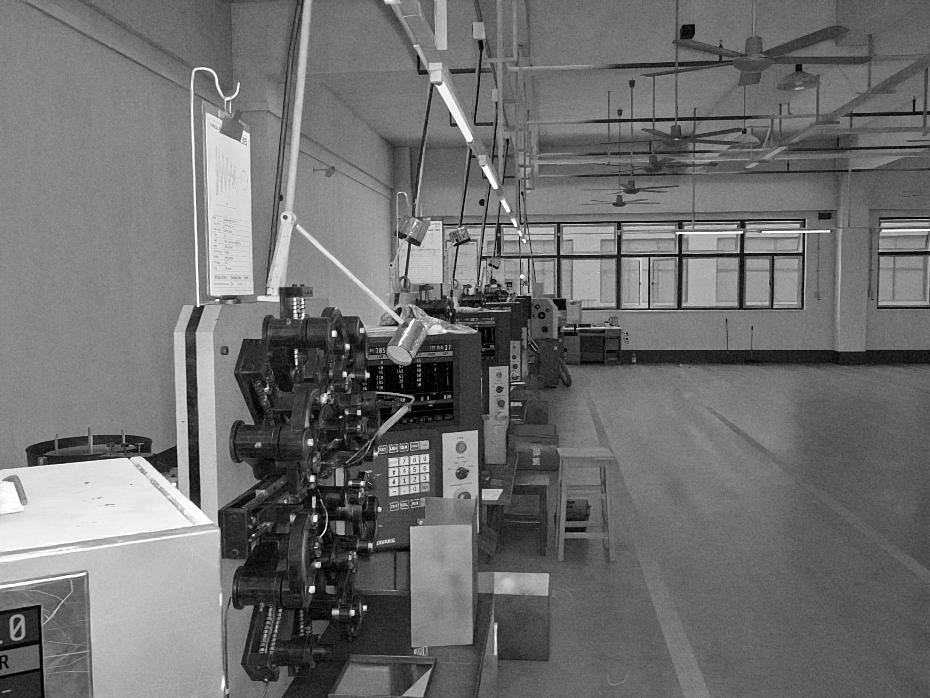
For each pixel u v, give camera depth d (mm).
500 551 5579
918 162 17866
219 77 8726
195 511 568
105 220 6615
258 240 9197
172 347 7796
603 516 5605
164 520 547
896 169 16567
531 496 6031
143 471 697
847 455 8578
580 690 3664
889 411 11459
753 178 18198
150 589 514
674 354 18719
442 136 17290
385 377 2485
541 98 13815
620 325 18784
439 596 2170
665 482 7474
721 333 18594
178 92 7925
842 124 16294
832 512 6463
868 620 4398
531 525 5489
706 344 18640
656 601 4682
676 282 18741
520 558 5433
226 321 1595
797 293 18535
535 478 5604
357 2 8923
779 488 7227
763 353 18540
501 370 4713
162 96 7595
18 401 5526
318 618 2109
